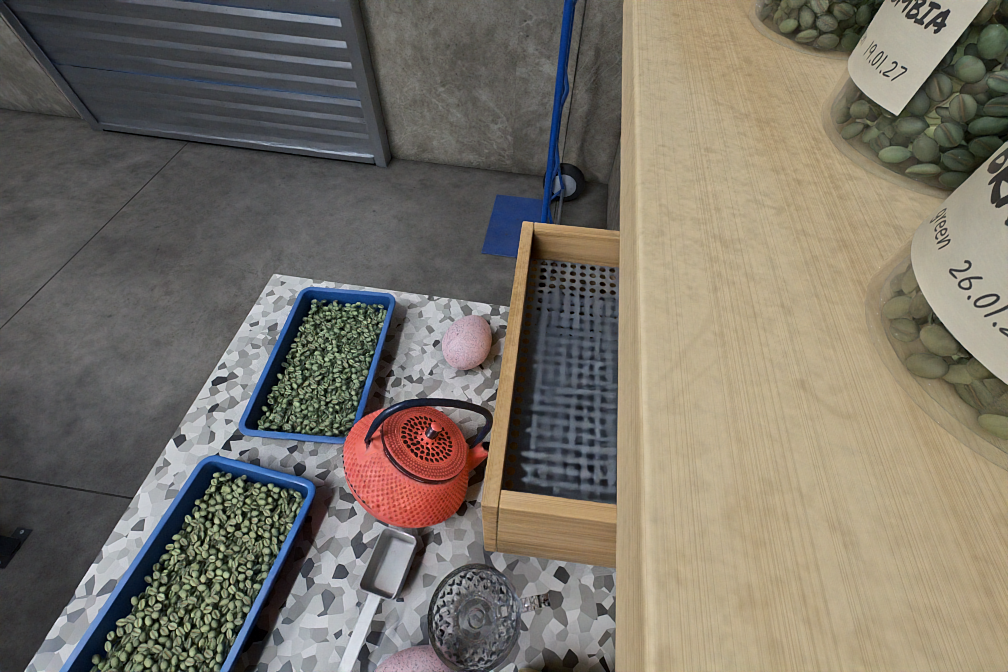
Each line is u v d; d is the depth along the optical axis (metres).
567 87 1.534
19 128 2.371
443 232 2.024
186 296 1.768
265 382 0.508
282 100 2.085
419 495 0.388
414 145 2.256
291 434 0.469
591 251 0.456
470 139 2.180
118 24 1.927
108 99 2.231
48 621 1.154
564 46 1.257
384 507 0.380
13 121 2.405
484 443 0.474
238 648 0.365
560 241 0.450
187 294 1.774
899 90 0.132
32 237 1.925
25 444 1.413
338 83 1.988
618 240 0.440
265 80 2.027
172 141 2.353
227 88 2.083
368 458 0.390
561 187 2.054
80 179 2.153
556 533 0.333
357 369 0.529
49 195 2.081
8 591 1.189
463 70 1.920
